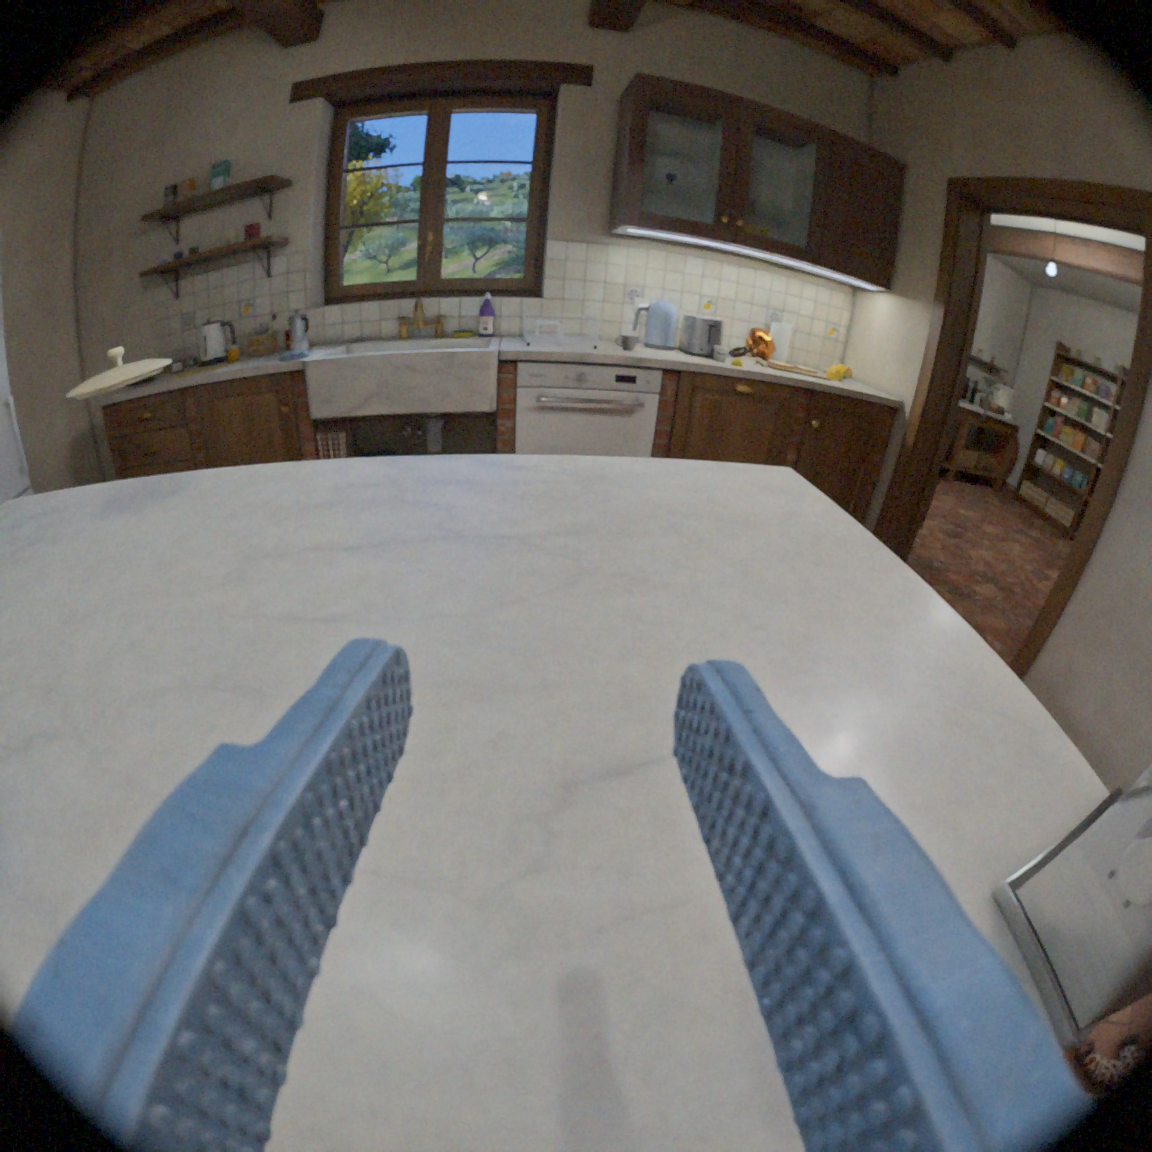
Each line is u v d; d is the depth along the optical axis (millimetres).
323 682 70
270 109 1303
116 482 564
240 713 257
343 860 55
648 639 362
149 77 835
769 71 1517
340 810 57
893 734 286
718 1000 151
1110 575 1009
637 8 1139
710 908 191
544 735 278
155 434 1615
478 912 183
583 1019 144
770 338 2202
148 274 1467
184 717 243
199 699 258
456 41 1314
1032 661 1357
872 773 258
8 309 941
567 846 218
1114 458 945
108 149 1016
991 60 700
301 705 62
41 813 142
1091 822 180
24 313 1079
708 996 153
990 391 3550
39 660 238
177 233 1528
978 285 1563
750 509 588
